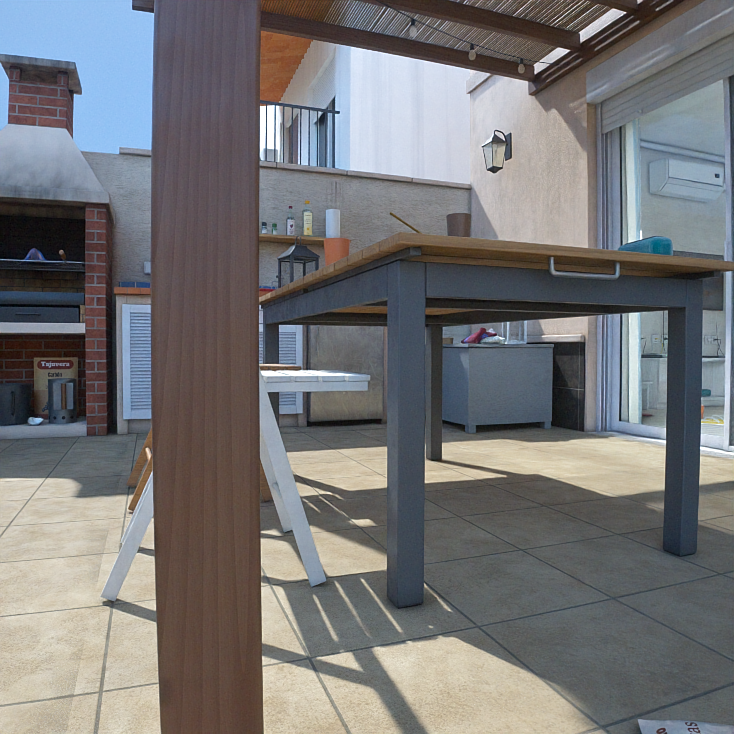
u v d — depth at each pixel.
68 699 0.836
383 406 4.134
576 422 3.757
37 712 0.800
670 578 1.299
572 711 0.816
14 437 3.322
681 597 1.195
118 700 0.839
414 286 1.156
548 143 3.998
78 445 3.123
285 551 1.502
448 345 3.829
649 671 0.915
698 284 1.427
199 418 0.487
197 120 0.480
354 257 1.297
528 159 4.217
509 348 3.712
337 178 4.581
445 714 0.816
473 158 4.940
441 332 2.746
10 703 0.818
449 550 1.511
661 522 1.731
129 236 4.062
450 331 4.958
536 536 1.619
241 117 0.492
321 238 4.351
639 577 1.310
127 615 1.121
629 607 1.155
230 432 0.496
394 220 4.757
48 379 3.500
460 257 1.227
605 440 3.331
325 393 3.919
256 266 0.501
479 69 3.907
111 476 2.368
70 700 0.833
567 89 3.796
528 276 1.248
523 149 4.271
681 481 1.430
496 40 3.721
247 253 0.497
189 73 0.476
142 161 4.078
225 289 0.491
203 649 0.491
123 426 3.541
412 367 1.158
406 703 0.843
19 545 1.509
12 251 3.706
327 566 1.399
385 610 1.158
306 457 2.825
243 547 0.502
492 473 2.457
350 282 1.416
